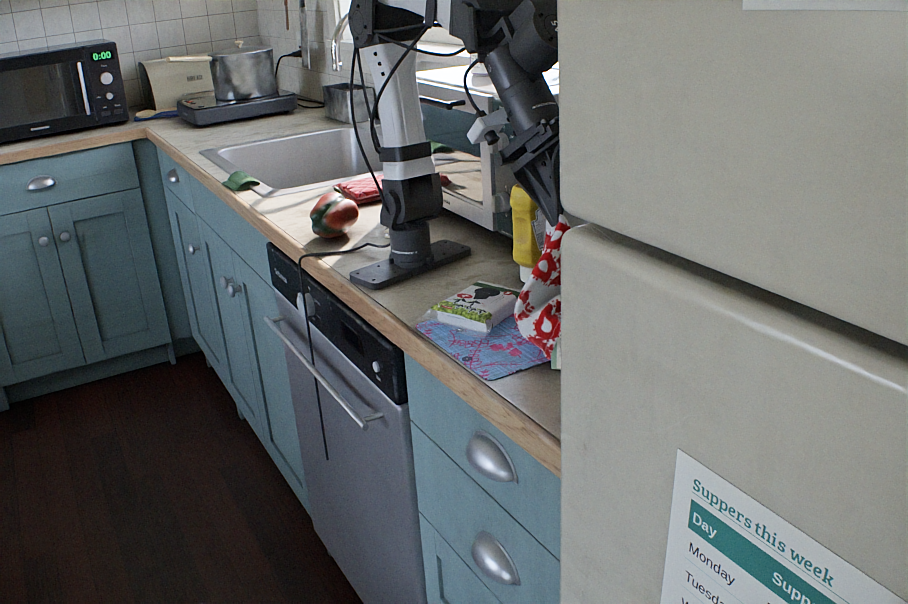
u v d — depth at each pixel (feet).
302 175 7.636
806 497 1.270
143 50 10.238
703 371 1.423
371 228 4.738
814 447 1.232
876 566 1.168
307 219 4.993
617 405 1.682
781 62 1.113
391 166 3.803
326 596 6.039
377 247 4.282
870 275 1.071
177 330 9.731
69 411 8.911
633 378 1.611
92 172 8.617
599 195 1.564
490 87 4.198
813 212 1.131
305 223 4.918
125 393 9.242
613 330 1.632
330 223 4.444
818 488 1.242
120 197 8.858
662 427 1.565
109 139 8.535
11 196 8.268
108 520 7.026
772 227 1.206
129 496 7.354
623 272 1.559
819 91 1.070
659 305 1.487
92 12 9.771
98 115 8.868
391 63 3.632
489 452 3.088
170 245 9.354
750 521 1.398
